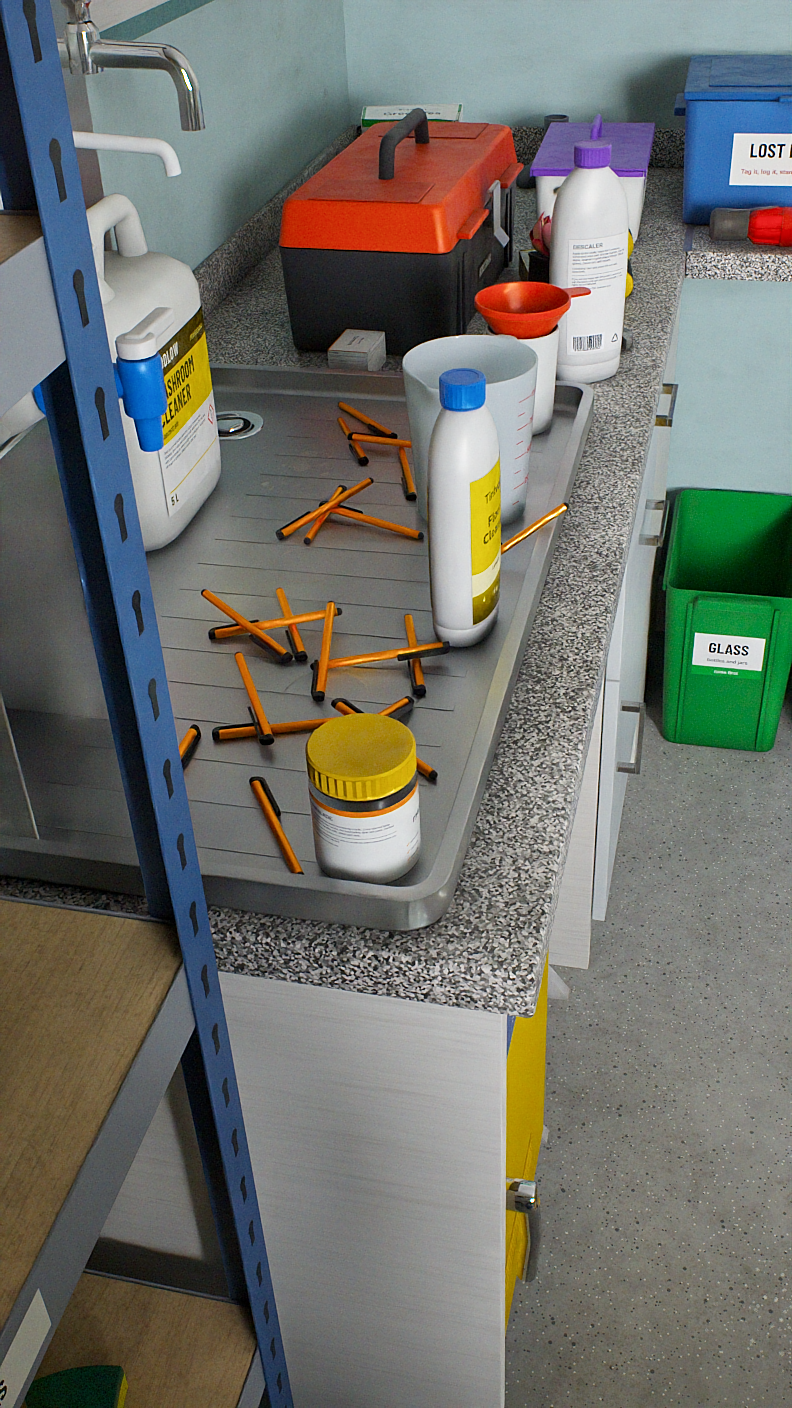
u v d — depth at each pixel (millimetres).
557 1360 1530
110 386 584
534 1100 1488
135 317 1122
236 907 854
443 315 1558
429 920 832
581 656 1075
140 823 742
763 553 2562
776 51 2106
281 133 1988
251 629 1094
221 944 849
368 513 1276
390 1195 968
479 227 1644
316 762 820
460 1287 1017
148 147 1041
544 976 1451
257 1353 983
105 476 588
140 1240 1086
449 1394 1114
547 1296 1593
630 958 2023
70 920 787
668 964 2010
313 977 847
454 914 848
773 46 2103
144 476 1182
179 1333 999
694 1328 1554
